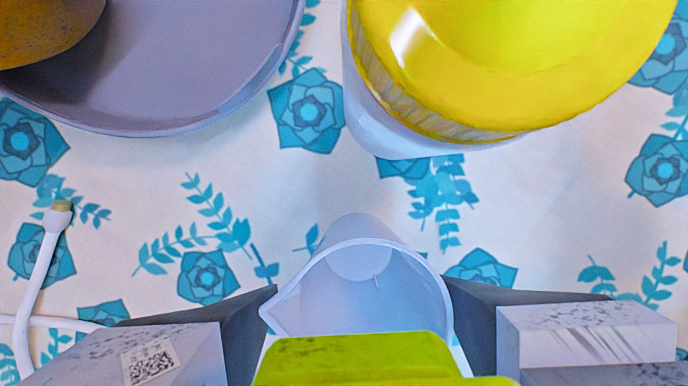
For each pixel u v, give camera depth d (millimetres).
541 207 214
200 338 76
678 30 202
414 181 215
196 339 75
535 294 91
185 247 222
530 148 211
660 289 218
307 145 214
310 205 218
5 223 223
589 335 69
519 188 214
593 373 67
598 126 208
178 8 205
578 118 208
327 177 215
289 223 219
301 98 211
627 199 213
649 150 209
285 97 211
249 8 204
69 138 217
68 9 154
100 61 209
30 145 218
